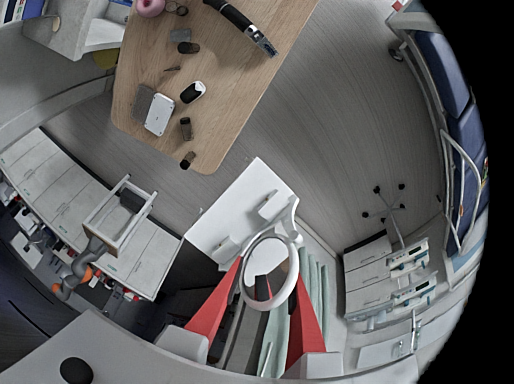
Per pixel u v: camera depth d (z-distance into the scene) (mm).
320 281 1020
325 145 1083
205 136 470
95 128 1787
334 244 1654
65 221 1813
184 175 1788
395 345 430
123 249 1886
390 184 966
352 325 1143
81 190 2128
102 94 1448
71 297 5053
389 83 563
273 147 1268
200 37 300
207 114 426
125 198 2017
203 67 348
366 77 646
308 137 1106
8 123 570
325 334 729
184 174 1779
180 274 3933
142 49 351
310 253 1421
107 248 1614
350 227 1424
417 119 542
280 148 1250
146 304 6524
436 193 653
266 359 561
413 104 509
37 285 3712
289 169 1331
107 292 2057
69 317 3347
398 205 1012
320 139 1074
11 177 1551
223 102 391
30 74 540
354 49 573
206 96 395
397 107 619
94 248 1476
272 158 1330
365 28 424
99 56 812
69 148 2255
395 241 1233
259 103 1094
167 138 517
